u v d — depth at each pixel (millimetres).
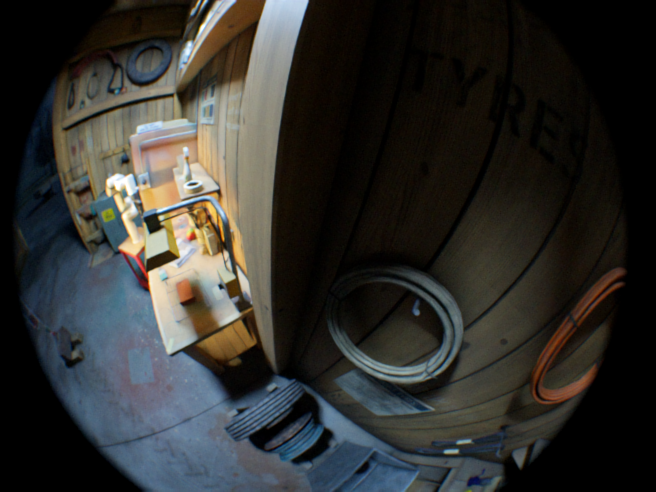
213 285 868
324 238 415
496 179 146
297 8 96
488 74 90
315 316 578
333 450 677
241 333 1230
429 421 333
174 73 1233
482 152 148
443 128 174
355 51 175
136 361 727
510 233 147
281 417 847
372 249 329
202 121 884
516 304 147
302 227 341
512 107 88
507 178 133
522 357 124
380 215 295
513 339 147
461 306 226
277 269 353
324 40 137
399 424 472
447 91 145
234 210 805
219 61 529
